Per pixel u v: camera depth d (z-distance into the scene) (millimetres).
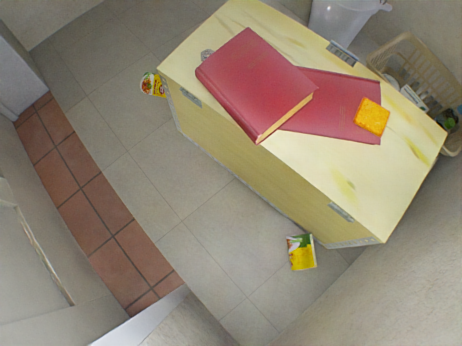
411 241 610
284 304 786
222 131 654
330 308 662
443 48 833
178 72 604
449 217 536
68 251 714
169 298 525
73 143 918
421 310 373
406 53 988
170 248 827
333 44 590
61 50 1040
